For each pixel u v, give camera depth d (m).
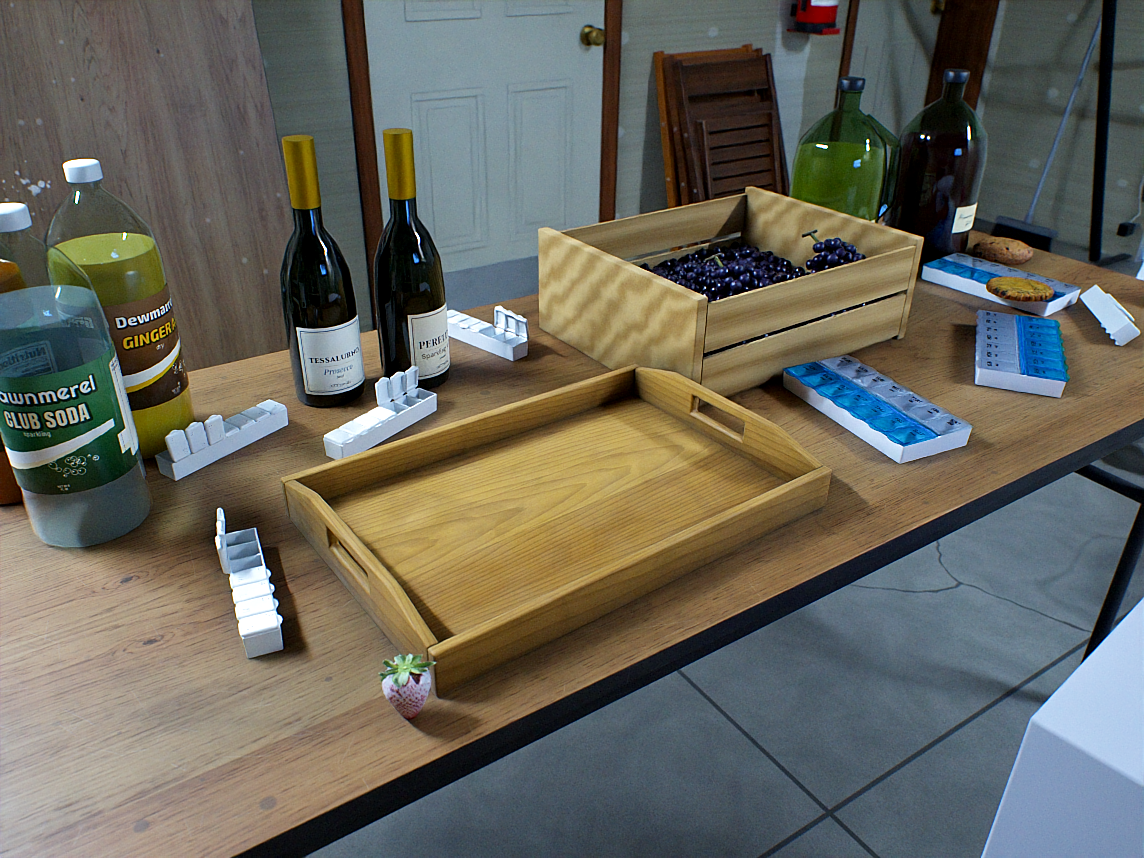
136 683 0.727
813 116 3.720
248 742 0.677
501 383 1.198
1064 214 4.131
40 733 0.682
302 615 0.799
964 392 1.187
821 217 1.382
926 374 1.232
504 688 0.726
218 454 1.022
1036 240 3.995
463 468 0.996
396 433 1.080
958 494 0.976
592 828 1.470
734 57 3.275
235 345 2.426
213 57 2.227
